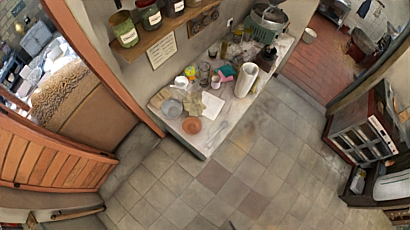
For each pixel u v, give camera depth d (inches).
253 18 48.88
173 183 63.89
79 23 15.68
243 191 61.99
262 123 74.89
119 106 55.33
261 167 66.17
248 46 54.14
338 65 93.00
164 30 23.04
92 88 40.19
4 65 70.19
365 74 44.37
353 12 92.81
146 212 57.80
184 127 40.82
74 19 14.48
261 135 72.41
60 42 55.24
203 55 52.14
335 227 47.49
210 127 41.84
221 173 65.67
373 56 77.94
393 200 20.36
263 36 51.72
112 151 68.23
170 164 67.42
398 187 18.38
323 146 68.44
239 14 54.92
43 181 27.51
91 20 17.11
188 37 40.30
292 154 67.88
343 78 87.76
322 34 108.51
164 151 70.07
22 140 18.69
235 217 57.08
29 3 66.61
